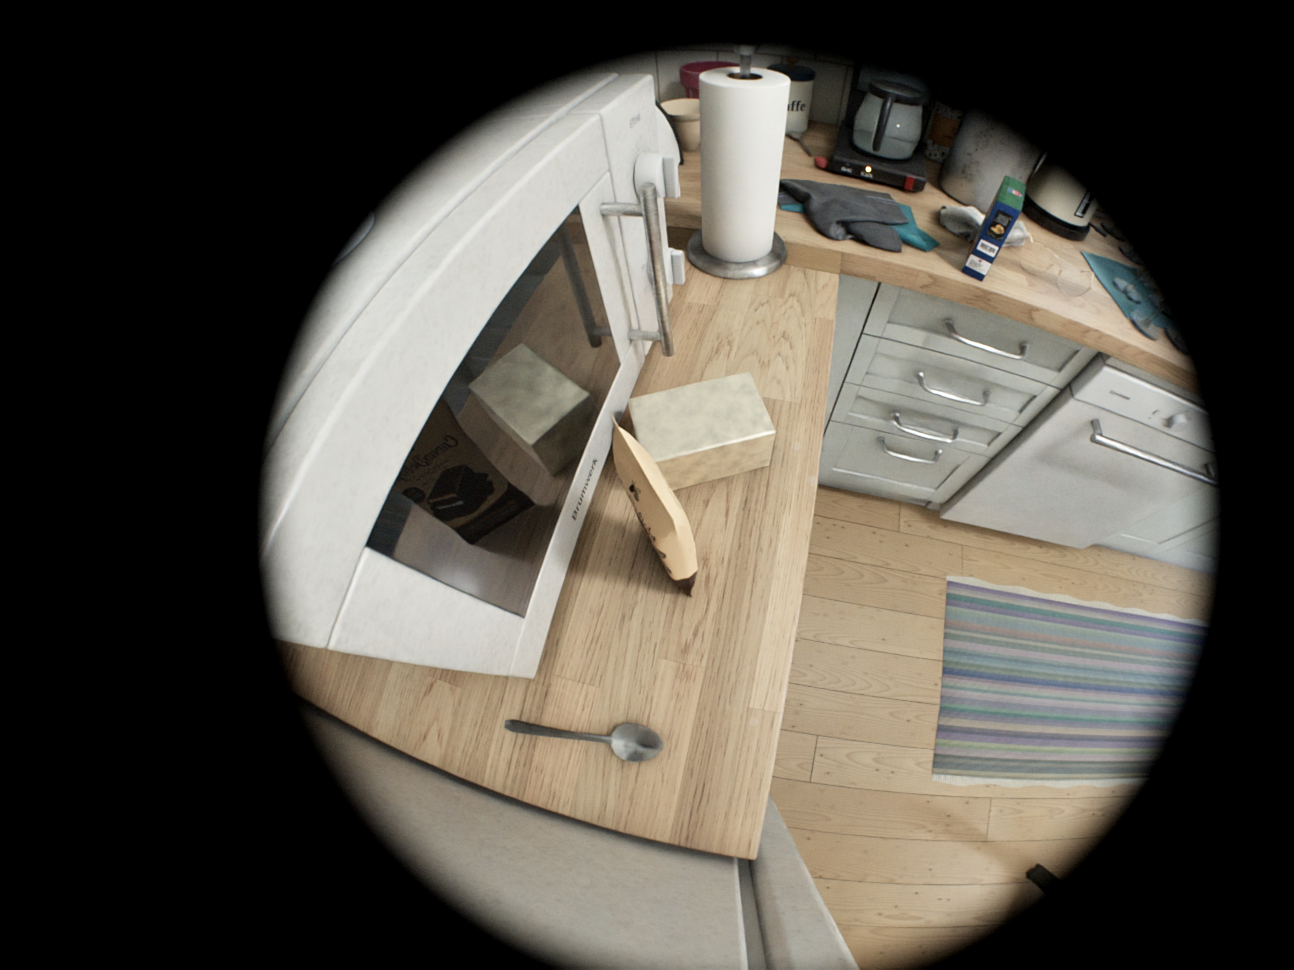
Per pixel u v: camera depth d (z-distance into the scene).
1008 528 1.258
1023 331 0.653
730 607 0.364
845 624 1.264
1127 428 0.731
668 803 0.300
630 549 0.380
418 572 0.175
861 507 1.417
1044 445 0.862
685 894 0.220
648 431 0.358
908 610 1.286
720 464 0.385
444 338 0.160
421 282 0.140
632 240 0.329
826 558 1.343
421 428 0.161
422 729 0.307
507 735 0.312
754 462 0.401
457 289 0.158
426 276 0.142
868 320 0.720
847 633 1.254
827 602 1.289
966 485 1.144
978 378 0.787
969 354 0.730
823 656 1.225
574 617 0.354
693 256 0.530
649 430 0.359
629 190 0.293
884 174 0.646
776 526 0.394
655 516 0.223
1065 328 0.572
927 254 0.583
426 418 0.162
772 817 0.436
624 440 0.225
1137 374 0.608
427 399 0.160
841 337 0.772
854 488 1.425
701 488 0.406
